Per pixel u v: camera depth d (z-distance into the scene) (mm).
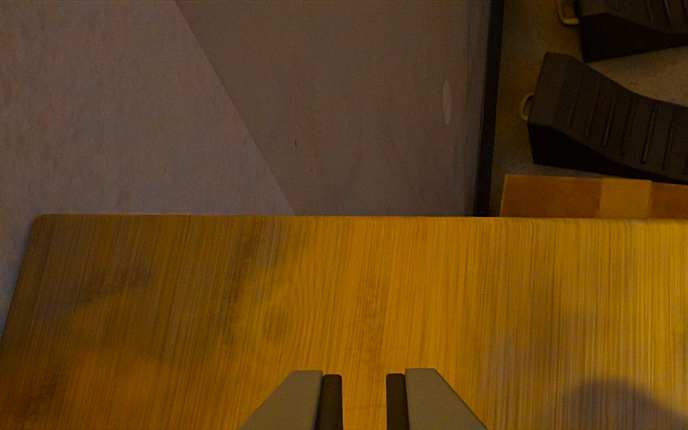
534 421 258
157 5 411
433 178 964
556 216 1029
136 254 308
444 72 1014
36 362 300
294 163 577
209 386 284
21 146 322
